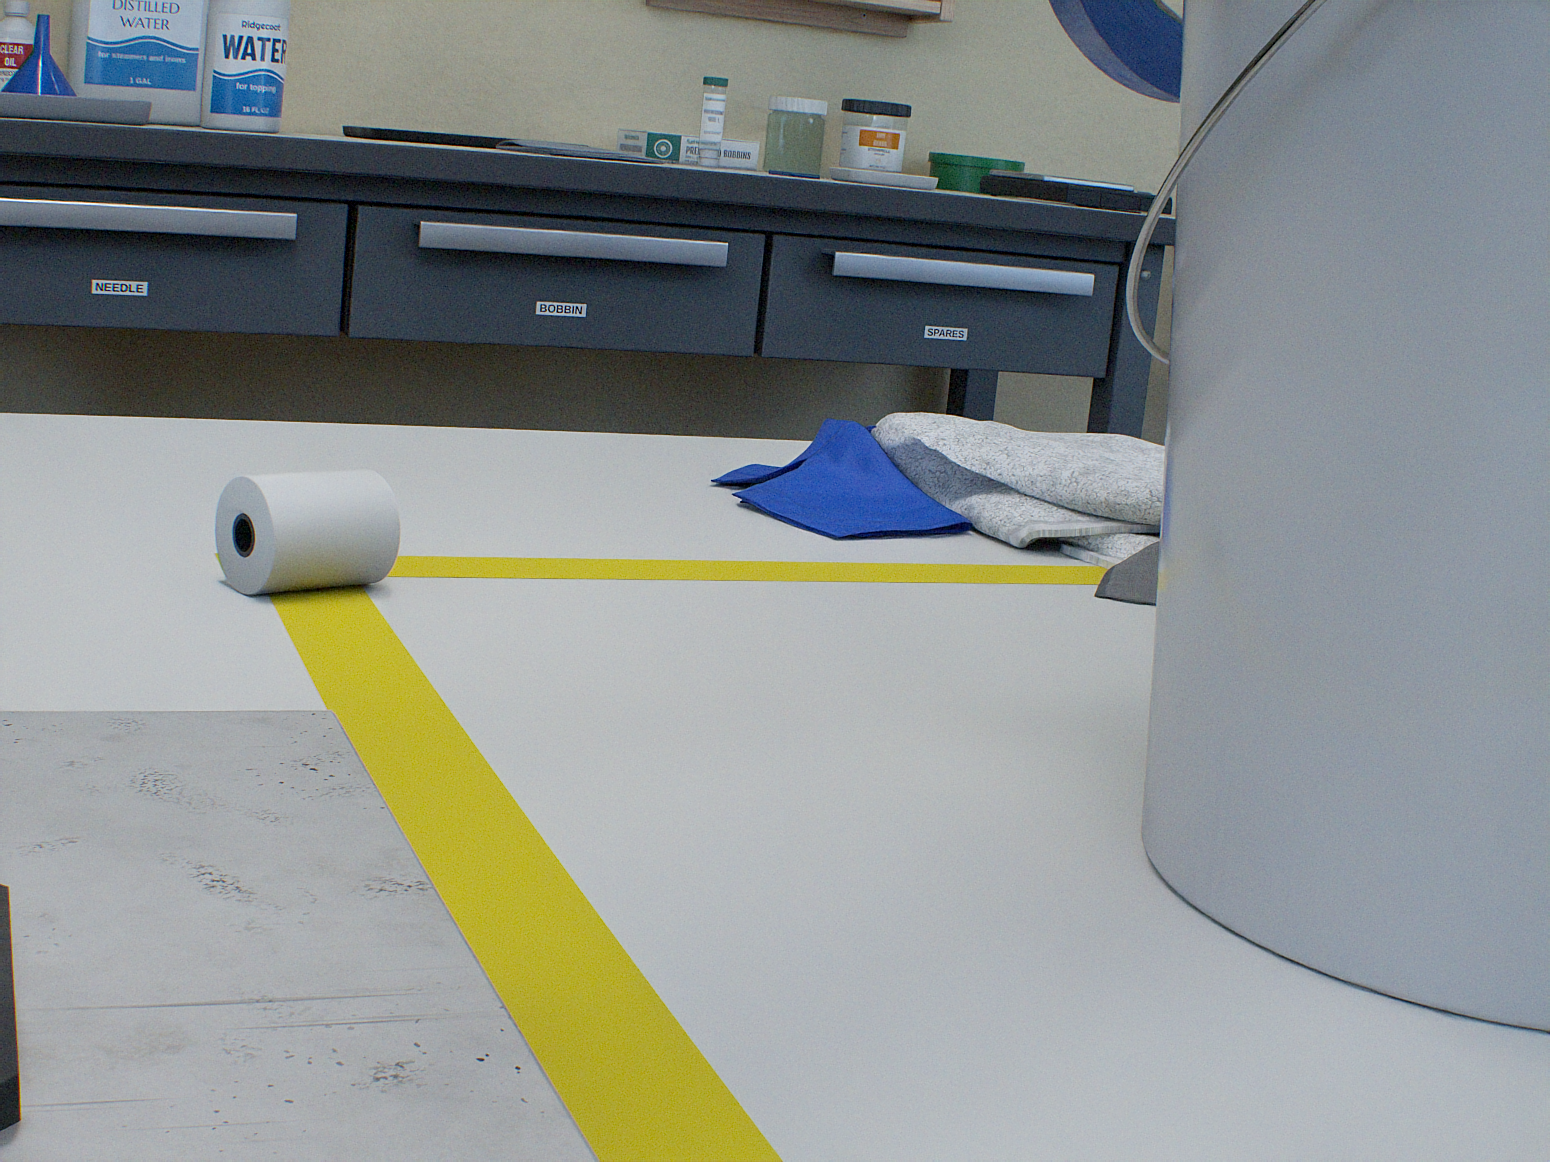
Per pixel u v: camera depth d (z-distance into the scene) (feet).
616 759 1.956
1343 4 1.425
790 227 6.398
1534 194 1.345
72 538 2.662
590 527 3.101
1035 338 6.859
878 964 1.514
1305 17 1.379
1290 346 1.515
